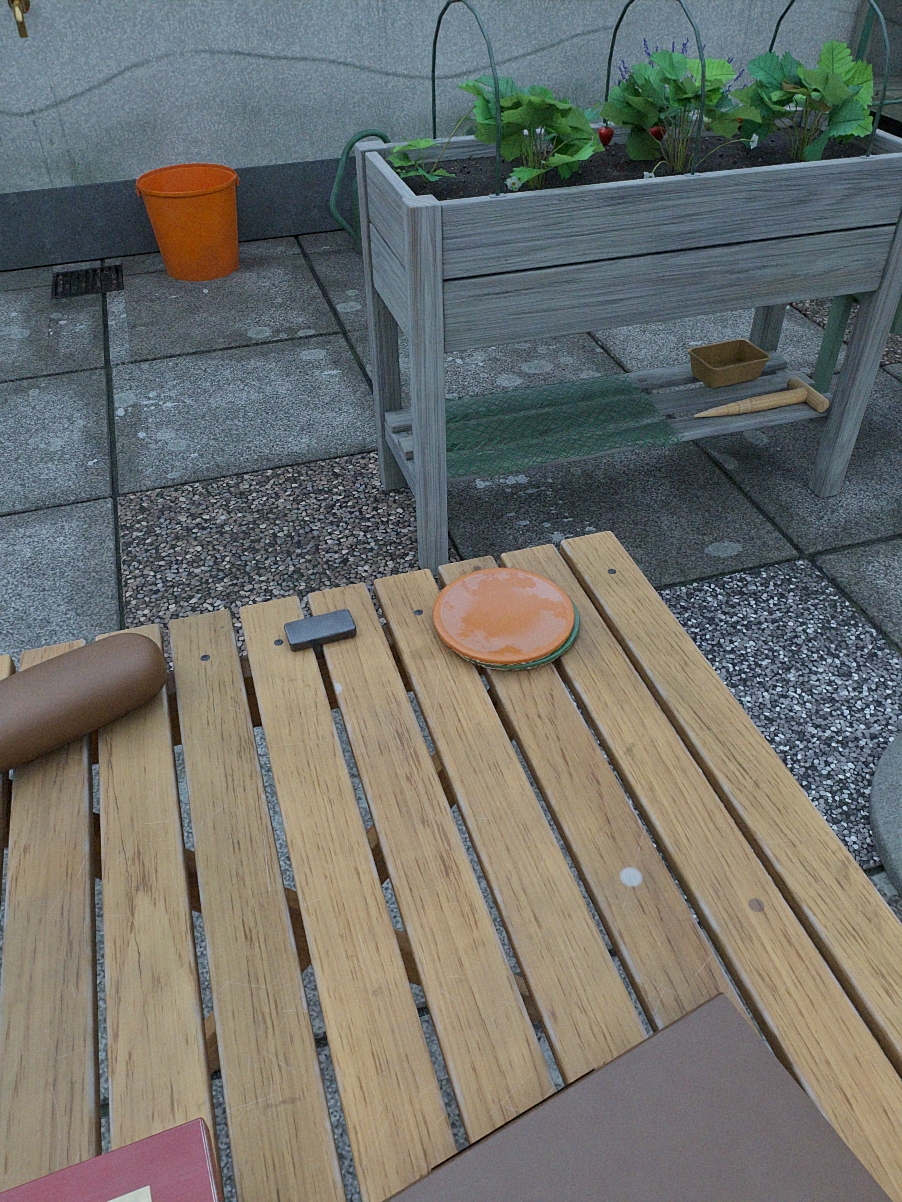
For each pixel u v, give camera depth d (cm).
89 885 50.3
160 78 260.1
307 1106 41.4
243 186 284.5
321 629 64.3
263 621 66.3
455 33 275.4
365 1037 43.7
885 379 219.8
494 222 127.7
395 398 173.2
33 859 51.3
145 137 268.3
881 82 314.4
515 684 61.2
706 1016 42.0
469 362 228.4
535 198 127.3
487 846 51.7
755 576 164.3
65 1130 40.6
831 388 216.6
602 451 164.0
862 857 120.2
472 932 47.7
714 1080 39.8
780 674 145.7
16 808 54.0
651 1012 44.6
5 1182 39.1
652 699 60.1
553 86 293.5
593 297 139.7
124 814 53.6
